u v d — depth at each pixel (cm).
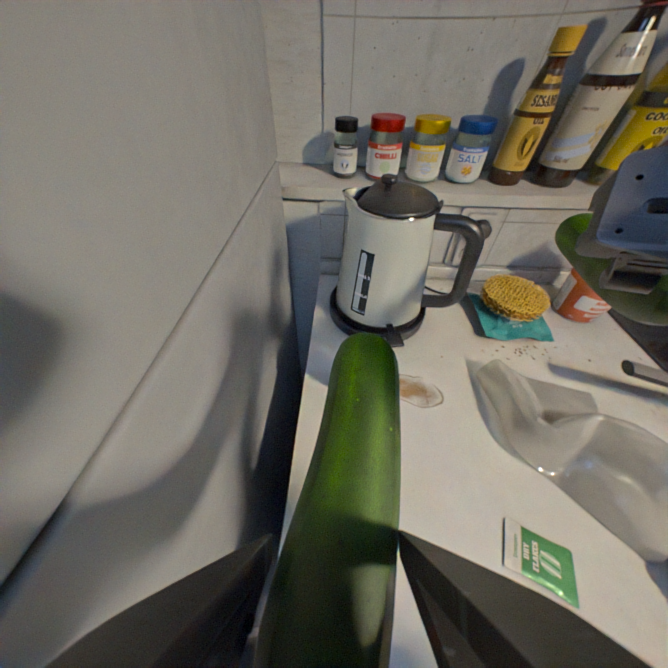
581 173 59.0
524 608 6.5
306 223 57.6
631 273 16.9
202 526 26.0
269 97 40.0
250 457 39.5
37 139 11.0
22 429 10.9
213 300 25.5
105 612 15.8
